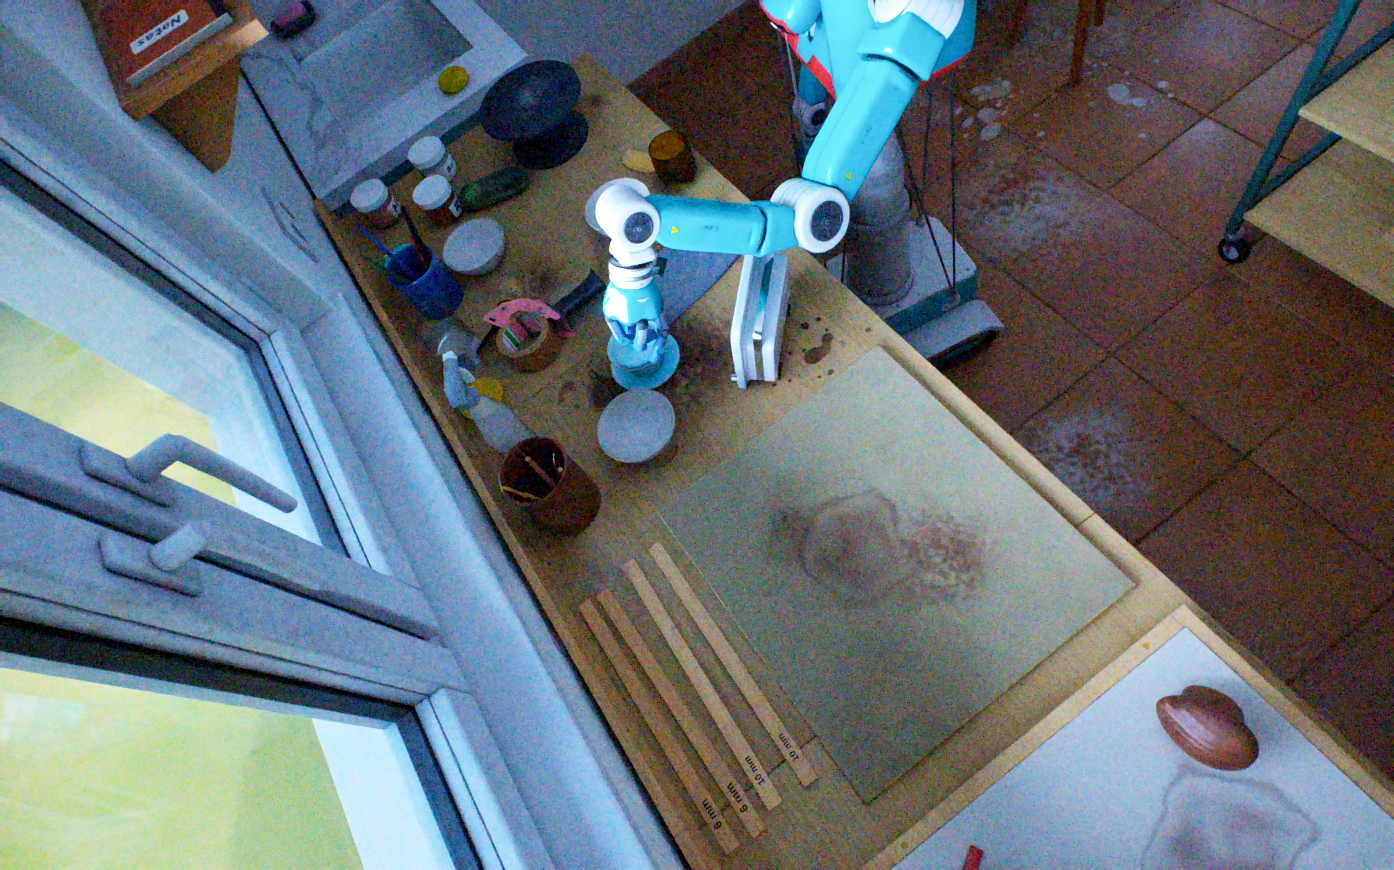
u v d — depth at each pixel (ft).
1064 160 7.642
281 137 6.287
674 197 3.313
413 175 5.523
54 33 2.954
